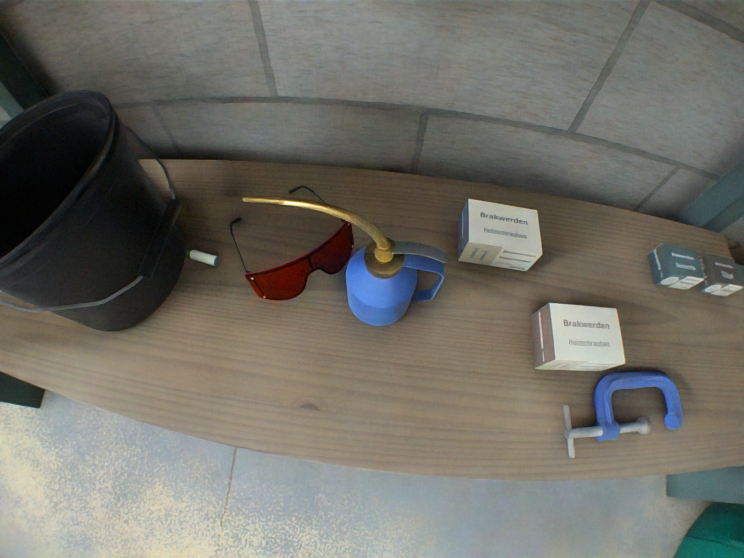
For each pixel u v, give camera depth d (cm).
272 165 52.2
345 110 52.8
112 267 31.3
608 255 45.2
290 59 44.9
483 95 46.2
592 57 36.3
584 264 44.5
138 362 38.9
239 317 41.6
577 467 33.3
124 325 39.6
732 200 41.1
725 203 42.7
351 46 42.1
